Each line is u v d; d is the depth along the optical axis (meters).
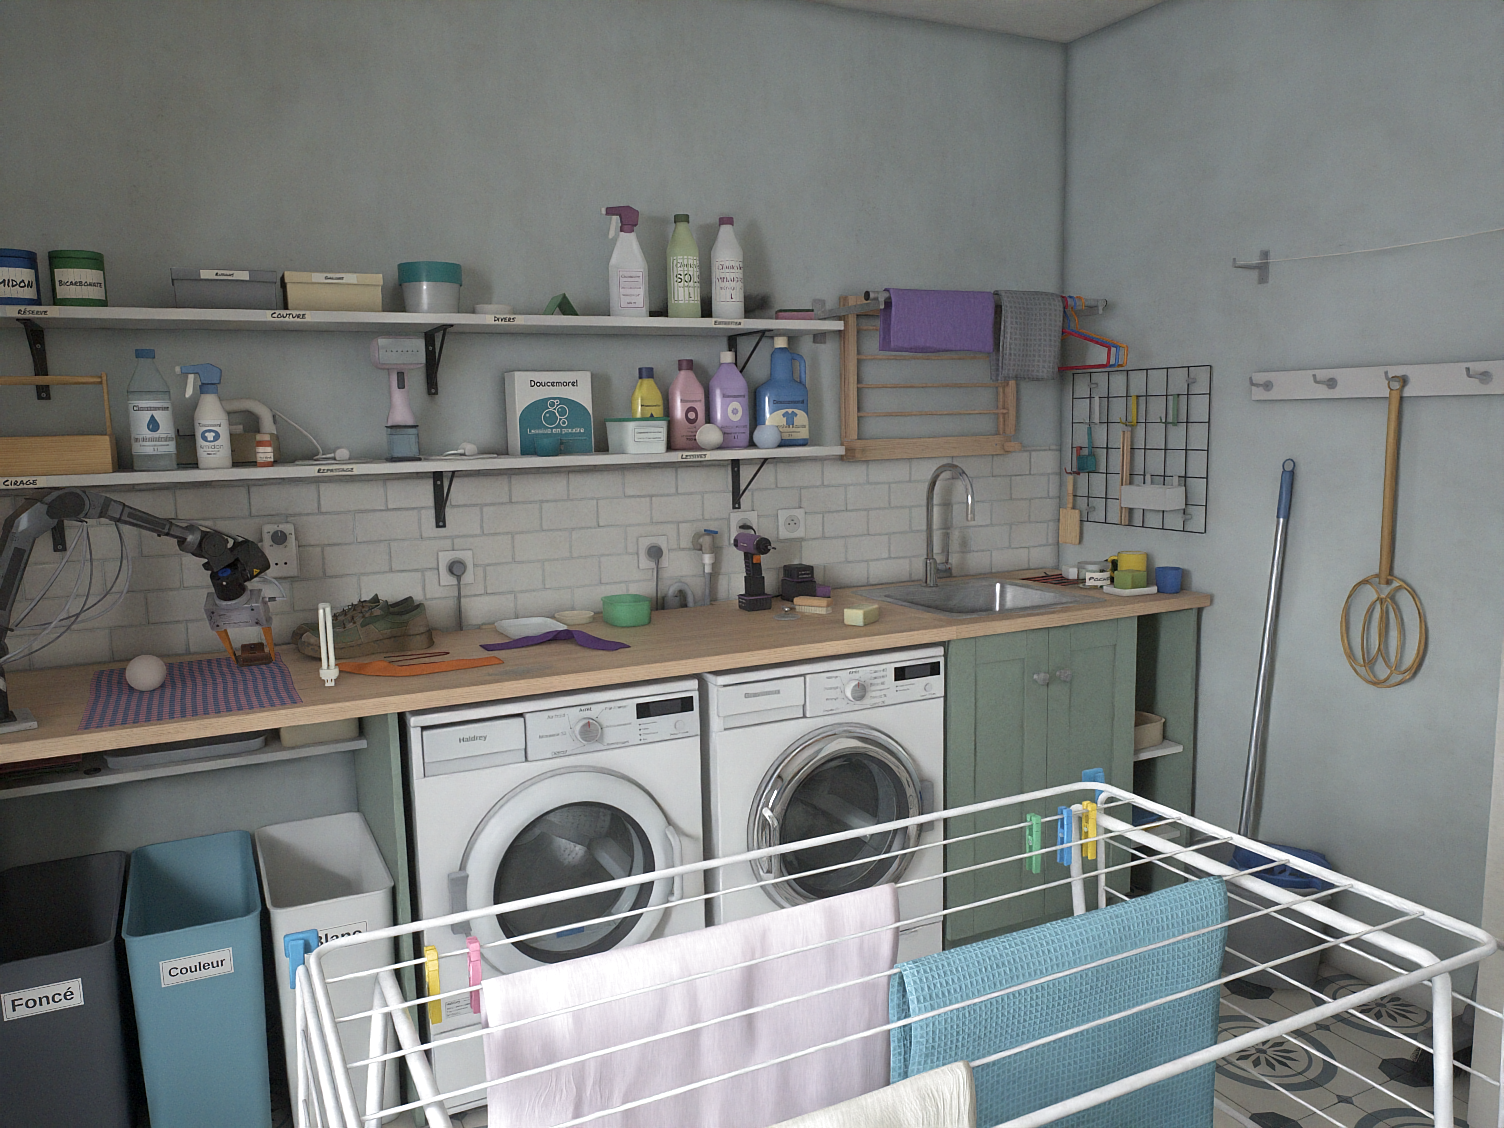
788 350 3.022
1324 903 2.700
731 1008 1.107
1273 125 2.806
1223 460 3.024
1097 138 3.336
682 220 2.740
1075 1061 1.115
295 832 2.603
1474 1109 2.042
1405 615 2.601
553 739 2.276
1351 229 2.643
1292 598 2.868
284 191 2.514
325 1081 0.882
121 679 2.294
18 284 2.155
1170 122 3.091
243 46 2.446
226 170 2.459
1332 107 2.660
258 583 2.584
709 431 2.843
